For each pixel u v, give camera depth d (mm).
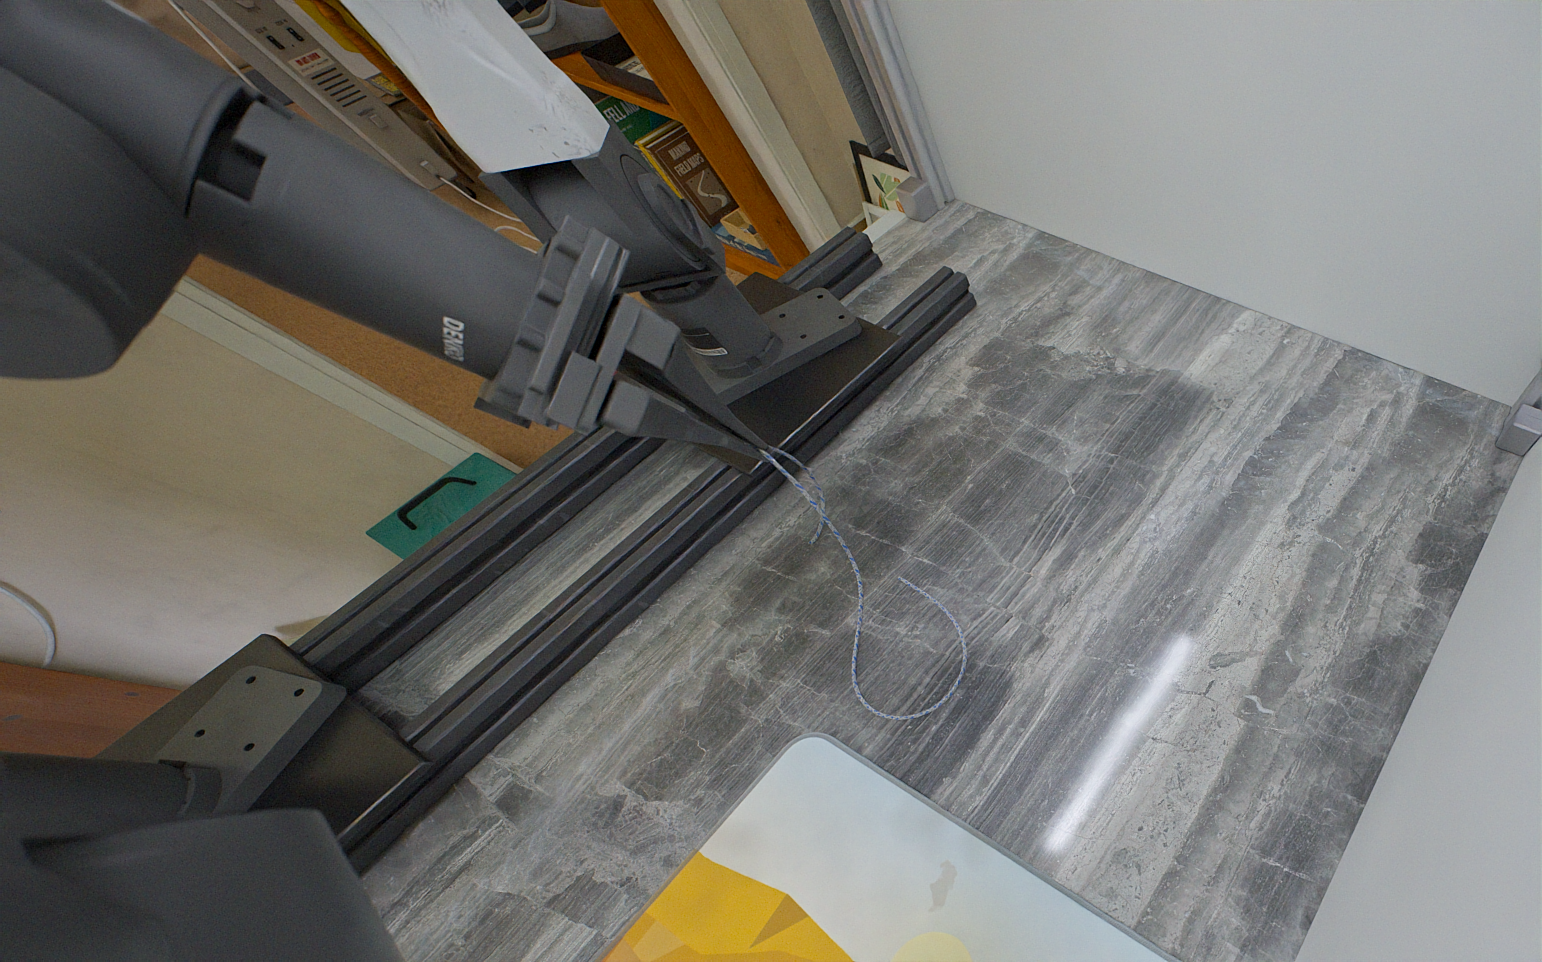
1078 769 351
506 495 398
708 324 383
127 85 128
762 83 1267
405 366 1593
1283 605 396
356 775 314
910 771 351
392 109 1740
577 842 334
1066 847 333
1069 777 349
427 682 374
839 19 1006
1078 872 327
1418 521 424
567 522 425
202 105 136
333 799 309
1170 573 406
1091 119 444
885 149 1257
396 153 1677
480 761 353
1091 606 396
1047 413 467
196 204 140
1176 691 371
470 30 244
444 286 171
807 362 440
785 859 327
